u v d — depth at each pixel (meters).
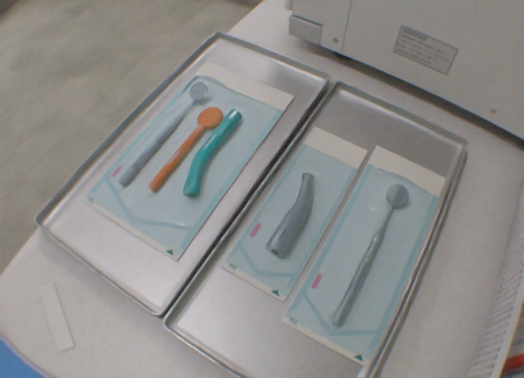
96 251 0.375
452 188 0.405
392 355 0.333
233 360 0.323
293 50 0.552
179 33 1.945
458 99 0.458
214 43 0.546
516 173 0.443
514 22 0.339
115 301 0.357
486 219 0.409
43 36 1.978
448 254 0.387
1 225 1.343
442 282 0.370
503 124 0.443
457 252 0.388
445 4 0.374
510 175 0.441
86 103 1.681
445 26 0.394
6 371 0.304
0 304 0.346
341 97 0.491
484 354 0.300
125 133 0.457
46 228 0.386
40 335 0.333
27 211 1.381
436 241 0.395
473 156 0.456
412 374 0.322
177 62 1.821
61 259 0.378
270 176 0.415
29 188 1.437
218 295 0.355
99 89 1.728
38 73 1.804
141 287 0.357
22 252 0.380
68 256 0.380
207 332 0.336
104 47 1.896
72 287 0.362
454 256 0.385
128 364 0.325
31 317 0.342
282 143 0.434
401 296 0.355
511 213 0.412
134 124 0.464
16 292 0.355
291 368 0.320
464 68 0.420
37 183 1.450
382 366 0.328
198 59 0.528
